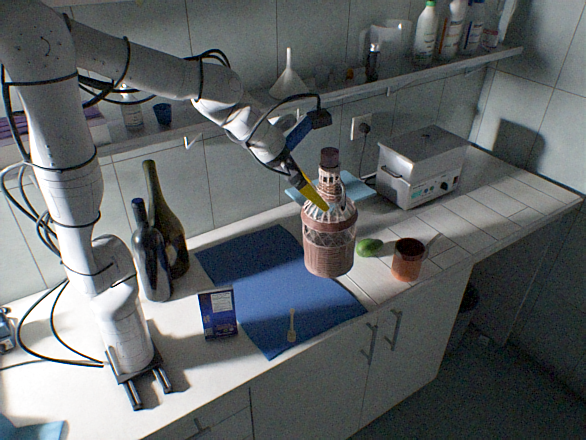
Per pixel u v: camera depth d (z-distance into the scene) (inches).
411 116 66.58
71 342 42.05
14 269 44.73
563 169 65.65
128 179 46.56
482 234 55.73
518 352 82.80
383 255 52.35
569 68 60.57
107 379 38.87
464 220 58.12
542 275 74.36
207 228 55.81
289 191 57.41
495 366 80.29
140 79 26.92
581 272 68.39
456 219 58.29
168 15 40.56
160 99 44.10
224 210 55.85
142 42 40.50
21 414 36.25
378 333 51.92
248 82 48.54
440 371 79.35
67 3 35.87
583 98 60.27
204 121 42.48
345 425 60.68
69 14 36.37
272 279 48.97
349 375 53.36
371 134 63.73
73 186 26.34
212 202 54.16
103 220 47.37
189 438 38.49
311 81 51.83
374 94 60.01
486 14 64.25
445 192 62.41
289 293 47.25
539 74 64.23
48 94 22.84
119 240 32.78
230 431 44.65
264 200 58.75
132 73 26.61
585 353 72.25
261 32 46.41
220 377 39.08
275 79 50.24
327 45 51.79
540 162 68.33
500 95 70.43
